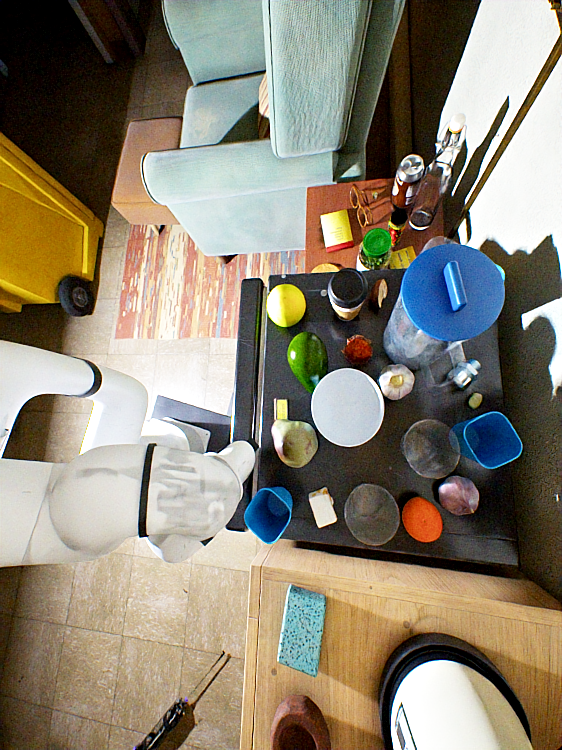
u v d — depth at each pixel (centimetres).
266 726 44.5
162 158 101.2
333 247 89.8
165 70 198.8
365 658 43.6
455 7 87.9
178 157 100.2
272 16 62.0
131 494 25.9
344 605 45.3
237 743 122.5
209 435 71.8
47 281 151.8
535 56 51.4
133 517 25.7
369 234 75.1
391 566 50.6
